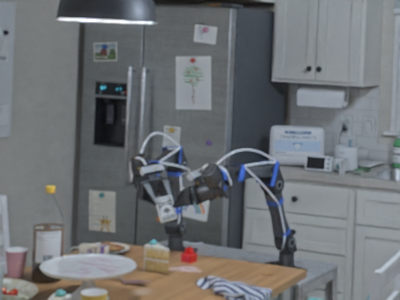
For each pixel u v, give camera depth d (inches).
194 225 192.13
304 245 191.47
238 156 195.14
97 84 200.96
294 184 192.34
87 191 201.85
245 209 197.35
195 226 192.05
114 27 199.48
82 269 116.04
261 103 204.58
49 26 194.56
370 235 186.23
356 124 212.67
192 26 192.49
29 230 191.49
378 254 185.92
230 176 136.94
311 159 194.26
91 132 201.53
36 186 192.94
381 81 210.84
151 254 131.87
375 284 110.85
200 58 191.74
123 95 198.52
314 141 199.15
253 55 199.72
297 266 148.07
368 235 186.39
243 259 154.26
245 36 195.69
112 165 199.53
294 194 192.33
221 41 190.00
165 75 194.81
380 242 185.78
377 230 185.70
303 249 191.55
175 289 123.39
